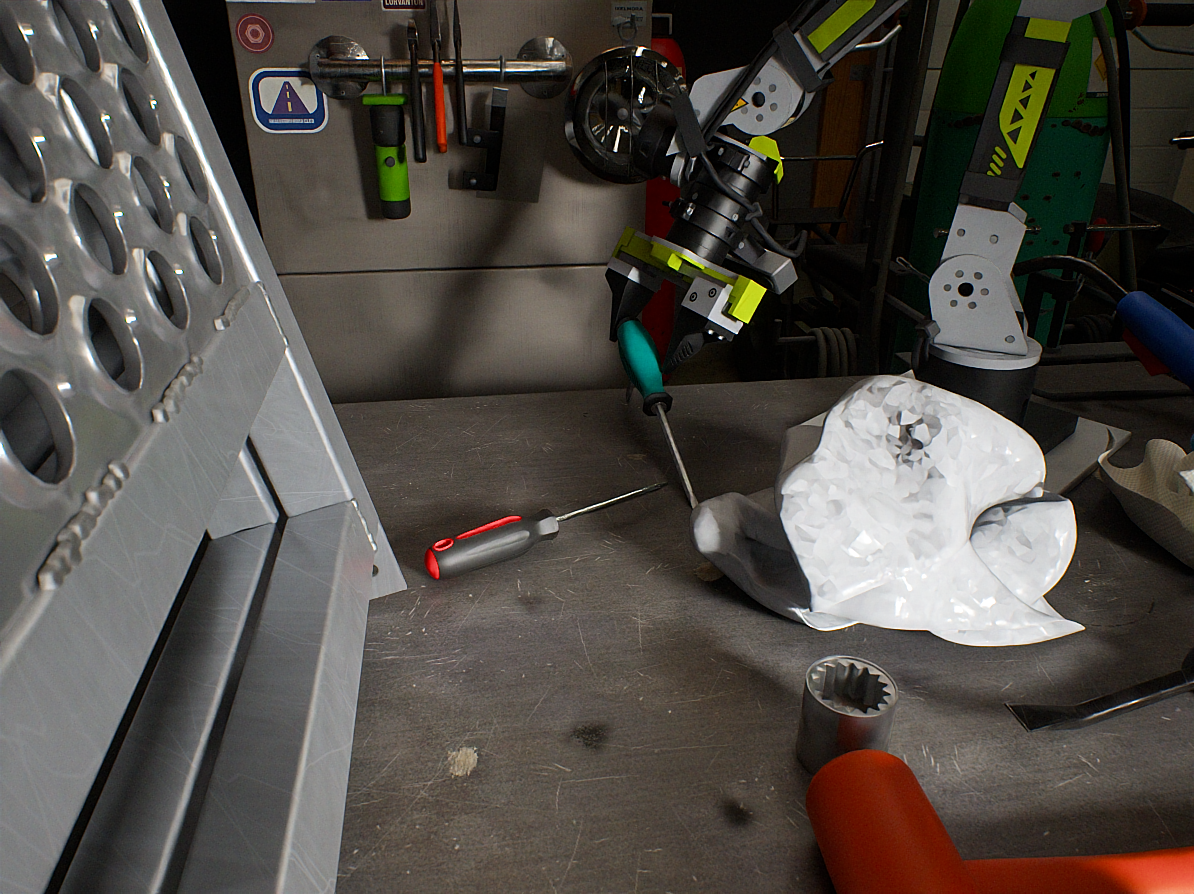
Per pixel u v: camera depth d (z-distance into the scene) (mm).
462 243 1169
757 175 754
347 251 1150
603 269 1215
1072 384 910
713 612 559
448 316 1209
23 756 175
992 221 686
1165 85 3199
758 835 408
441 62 1022
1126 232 1229
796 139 3162
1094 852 401
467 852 398
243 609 415
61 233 257
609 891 381
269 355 411
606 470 731
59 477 220
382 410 836
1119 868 356
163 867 290
